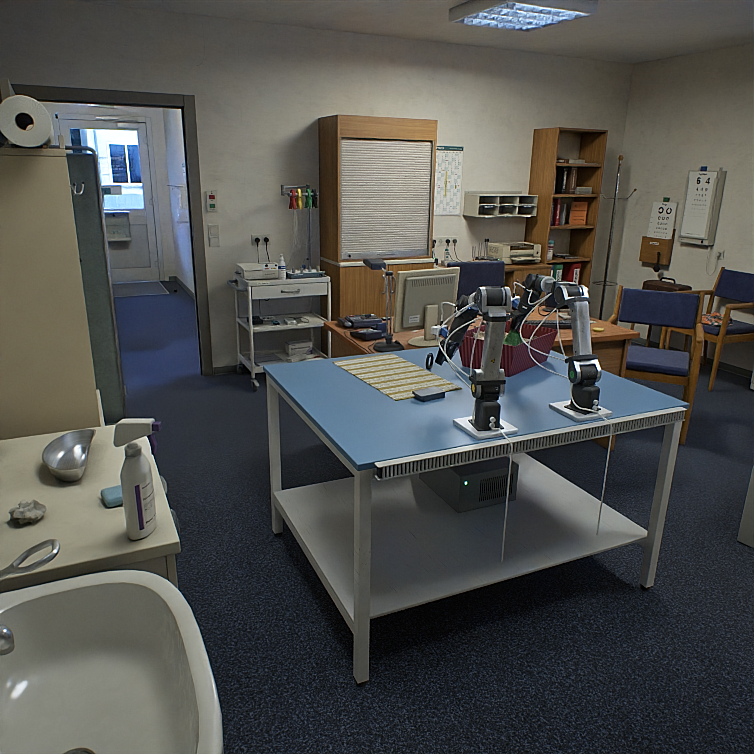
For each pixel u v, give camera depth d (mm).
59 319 1797
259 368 4730
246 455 3690
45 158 1671
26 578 1187
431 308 3198
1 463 1616
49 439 1762
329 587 2200
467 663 2160
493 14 3856
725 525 3041
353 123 4595
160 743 1008
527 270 5581
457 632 2305
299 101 4778
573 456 3752
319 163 4957
